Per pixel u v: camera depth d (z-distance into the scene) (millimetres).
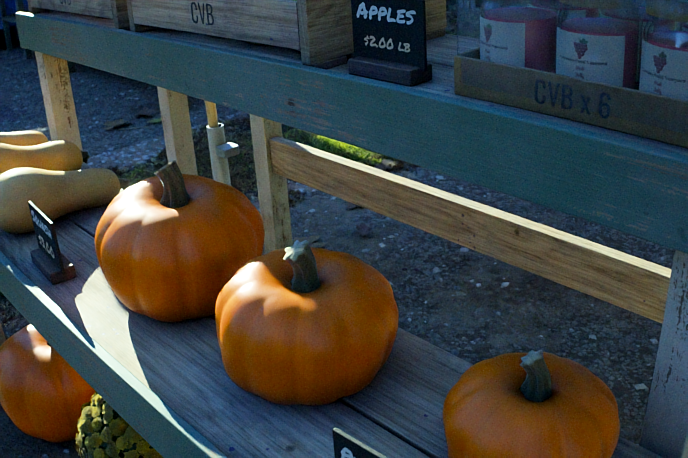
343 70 760
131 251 736
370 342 613
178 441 619
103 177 1048
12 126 3080
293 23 748
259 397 666
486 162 591
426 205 1380
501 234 1267
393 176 1444
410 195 1403
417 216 1408
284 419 637
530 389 522
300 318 605
